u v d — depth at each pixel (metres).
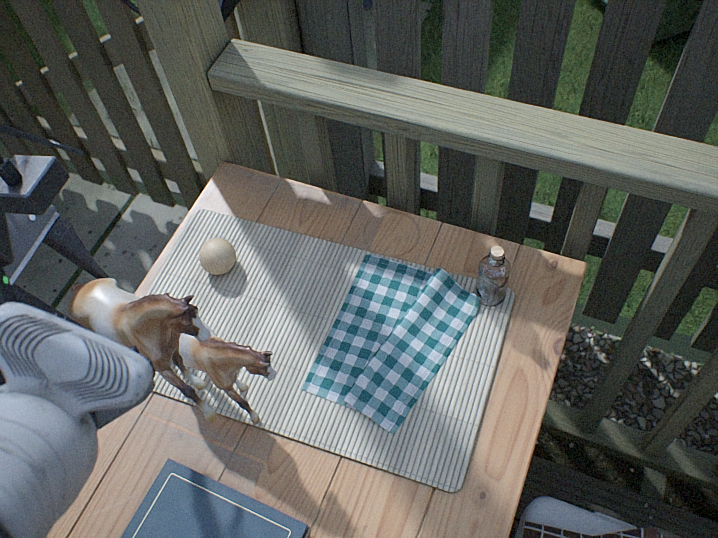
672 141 0.798
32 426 0.343
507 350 0.868
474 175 1.397
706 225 0.824
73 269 1.889
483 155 0.844
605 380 1.210
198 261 0.979
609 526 1.139
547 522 1.151
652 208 1.268
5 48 1.607
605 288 1.515
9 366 0.366
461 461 0.794
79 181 2.065
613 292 1.515
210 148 1.078
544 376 0.845
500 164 0.882
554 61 1.097
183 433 0.844
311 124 0.967
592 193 0.856
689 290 1.410
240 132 1.077
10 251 0.405
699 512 1.448
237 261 0.973
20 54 1.602
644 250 1.367
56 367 0.367
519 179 1.346
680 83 1.040
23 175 0.522
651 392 1.565
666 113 1.092
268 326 0.912
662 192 0.777
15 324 0.362
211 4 0.906
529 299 0.905
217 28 0.935
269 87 0.908
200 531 0.765
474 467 0.792
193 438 0.839
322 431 0.827
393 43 1.200
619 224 1.337
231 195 1.044
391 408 0.834
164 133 1.627
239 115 1.059
